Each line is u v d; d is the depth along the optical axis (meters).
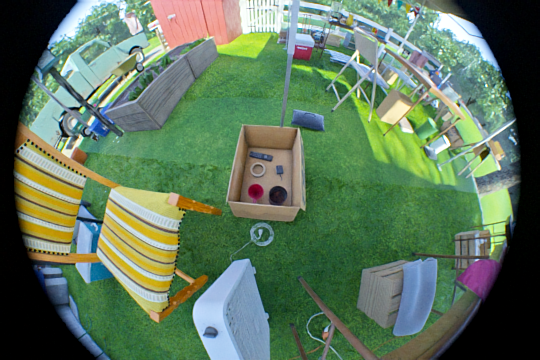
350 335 0.141
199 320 0.166
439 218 0.642
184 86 1.273
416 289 0.240
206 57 1.496
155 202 0.336
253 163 0.906
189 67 1.235
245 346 0.168
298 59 1.695
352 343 0.116
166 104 1.076
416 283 0.254
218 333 0.154
